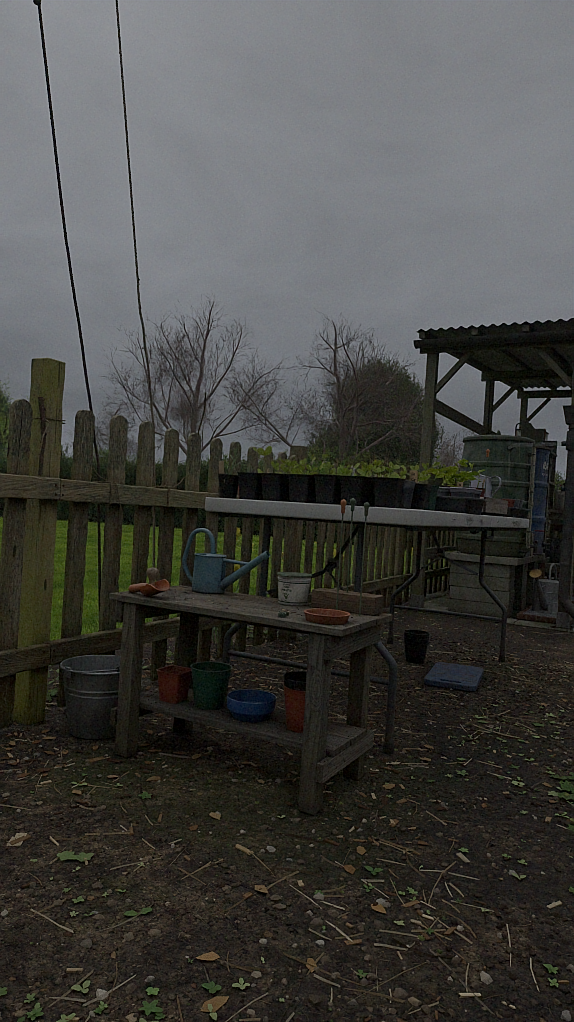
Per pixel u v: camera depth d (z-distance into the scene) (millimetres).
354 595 1843
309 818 1610
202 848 1437
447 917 1247
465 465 3044
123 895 1251
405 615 4921
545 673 3317
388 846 1496
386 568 5080
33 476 2034
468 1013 1006
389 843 1510
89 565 6544
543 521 5760
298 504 2116
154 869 1342
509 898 1319
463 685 2877
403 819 1632
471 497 2406
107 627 2415
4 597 2012
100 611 2397
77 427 2237
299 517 2116
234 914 1212
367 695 1873
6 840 1422
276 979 1054
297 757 1991
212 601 1898
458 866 1430
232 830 1525
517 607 5518
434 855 1469
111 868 1333
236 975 1056
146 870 1337
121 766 1847
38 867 1325
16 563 2044
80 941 1114
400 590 3744
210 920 1191
